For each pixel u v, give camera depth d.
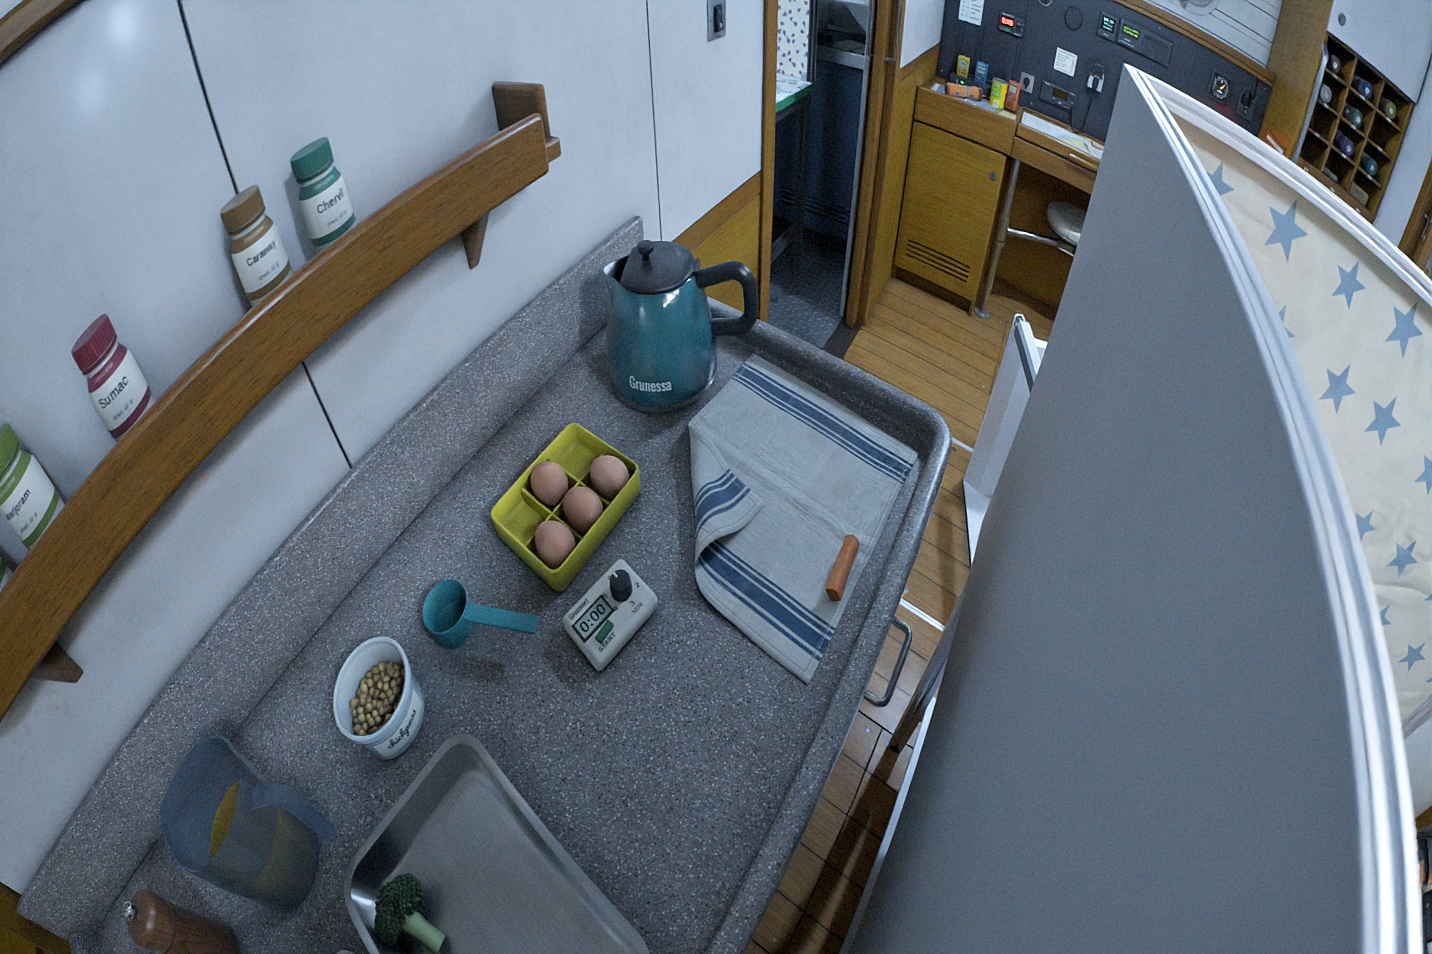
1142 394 0.241
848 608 0.574
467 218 0.486
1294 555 0.086
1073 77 1.918
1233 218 0.417
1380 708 0.053
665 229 0.965
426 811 0.445
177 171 0.307
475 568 0.623
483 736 0.506
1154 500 0.194
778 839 0.418
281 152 0.389
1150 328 0.247
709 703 0.522
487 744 0.501
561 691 0.534
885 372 2.268
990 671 0.442
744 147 1.096
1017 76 2.098
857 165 2.065
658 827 0.456
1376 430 0.349
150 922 0.260
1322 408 0.407
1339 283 0.338
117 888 0.347
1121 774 0.151
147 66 0.251
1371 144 0.896
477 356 0.680
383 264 0.424
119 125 0.247
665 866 0.436
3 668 0.182
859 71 2.215
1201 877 0.087
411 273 0.568
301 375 0.485
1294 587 0.083
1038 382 0.667
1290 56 1.082
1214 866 0.083
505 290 0.702
